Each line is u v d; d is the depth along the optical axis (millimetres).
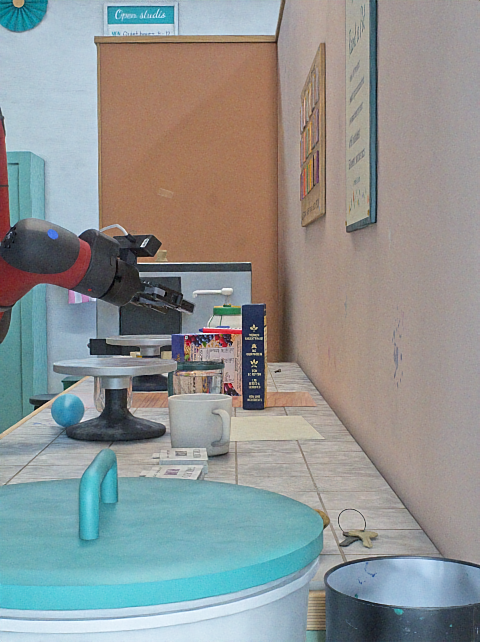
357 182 1611
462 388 928
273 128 4575
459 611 539
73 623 537
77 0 7008
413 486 1184
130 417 1800
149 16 7007
